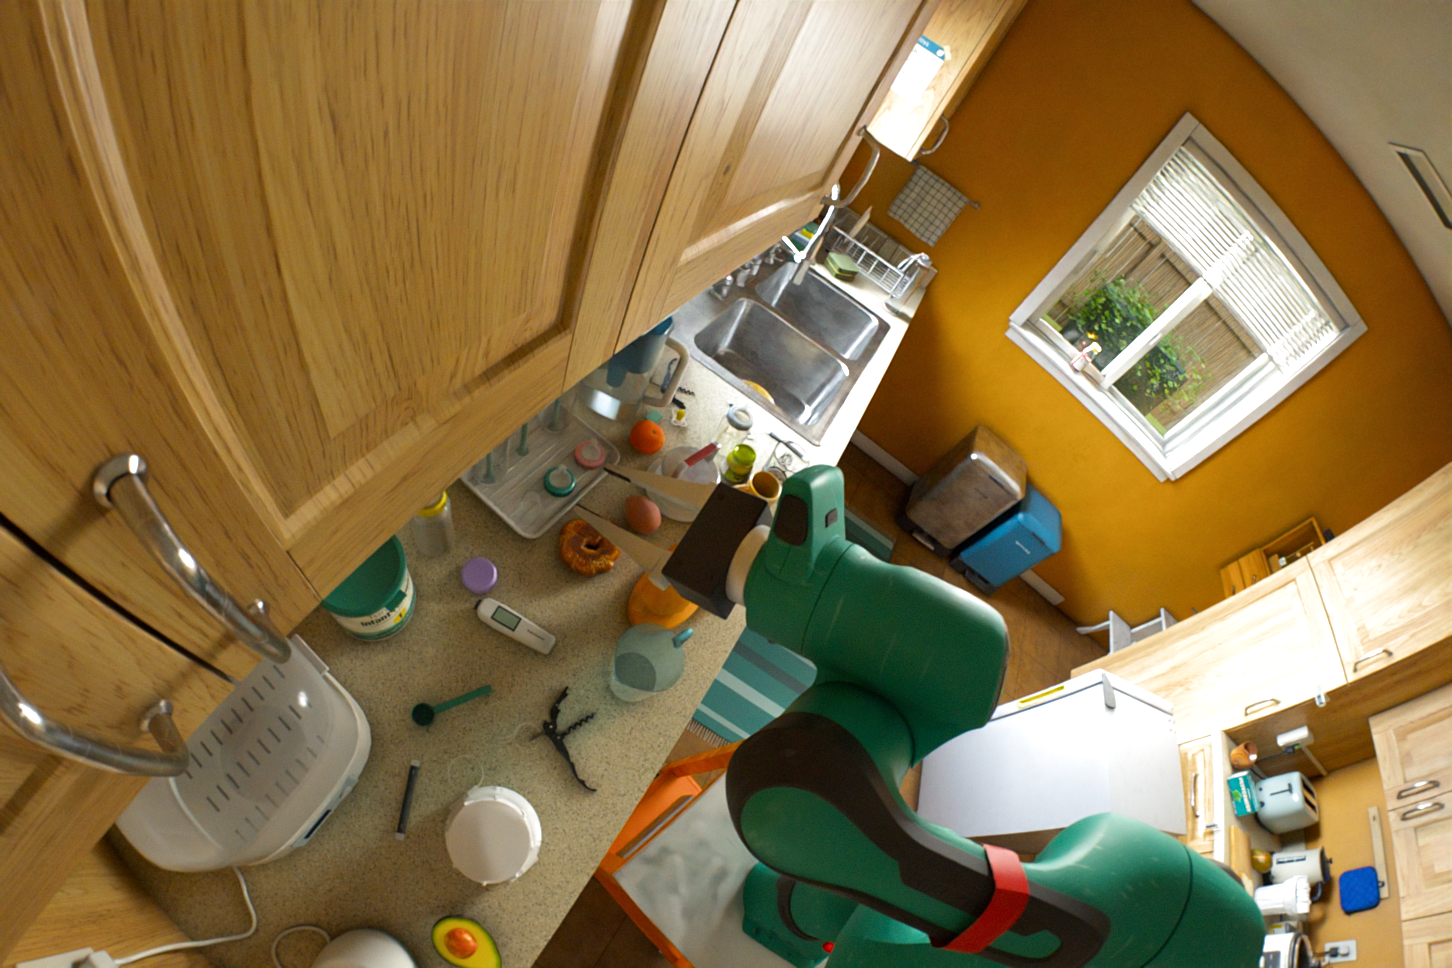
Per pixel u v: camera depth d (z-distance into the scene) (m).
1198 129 1.148
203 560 0.159
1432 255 0.732
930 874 0.222
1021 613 2.560
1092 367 1.970
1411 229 0.767
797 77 0.372
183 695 0.175
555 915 0.557
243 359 0.141
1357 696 0.940
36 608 0.088
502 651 0.732
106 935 0.228
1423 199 0.608
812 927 0.582
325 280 0.152
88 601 0.109
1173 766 1.208
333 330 0.169
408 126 0.140
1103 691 1.254
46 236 0.057
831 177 0.715
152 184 0.080
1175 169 1.299
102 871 0.293
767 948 0.696
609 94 0.224
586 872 0.605
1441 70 0.284
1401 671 0.809
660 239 0.382
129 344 0.093
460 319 0.240
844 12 0.344
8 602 0.077
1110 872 0.221
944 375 2.273
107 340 0.086
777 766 0.256
